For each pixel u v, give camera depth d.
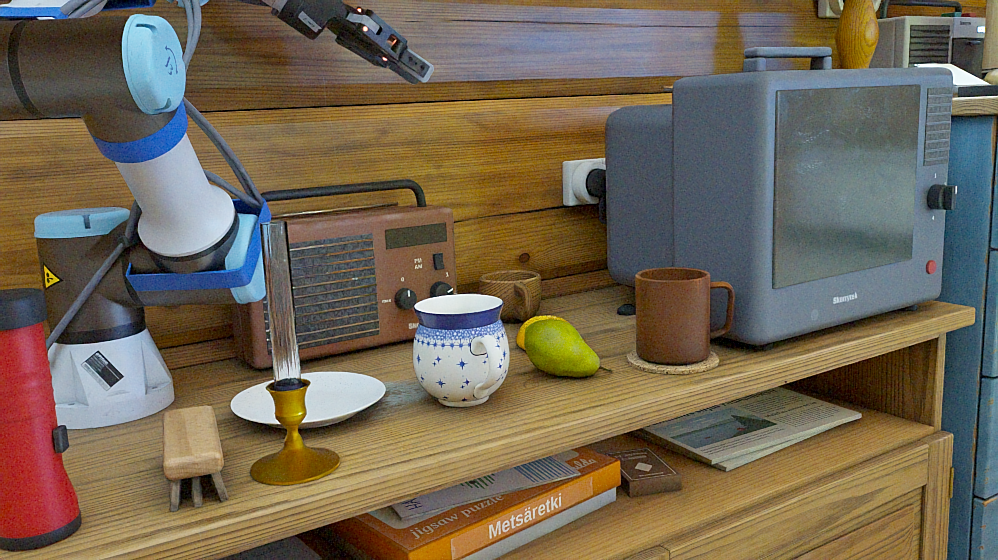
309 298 1.022
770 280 0.971
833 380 1.341
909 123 1.067
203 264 0.819
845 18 1.391
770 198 0.952
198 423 0.724
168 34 0.684
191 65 1.010
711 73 1.466
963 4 1.851
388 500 0.712
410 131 1.174
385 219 1.064
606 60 1.341
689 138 1.019
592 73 1.330
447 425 0.814
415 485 0.724
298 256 1.008
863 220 1.044
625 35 1.354
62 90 0.658
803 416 1.232
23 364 0.596
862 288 1.066
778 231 0.963
